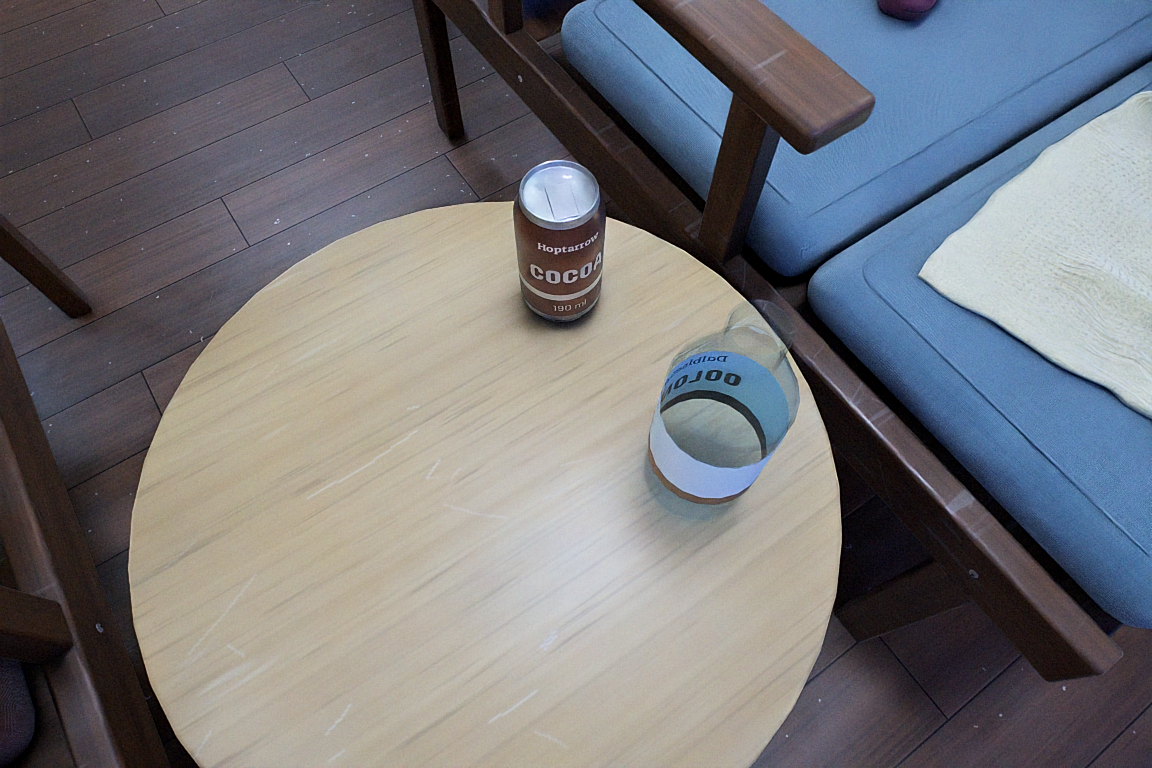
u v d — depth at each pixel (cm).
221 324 106.0
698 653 38.5
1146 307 58.6
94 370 102.5
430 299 48.5
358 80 129.0
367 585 40.0
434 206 116.1
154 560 40.6
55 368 102.6
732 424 44.5
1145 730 82.1
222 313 106.8
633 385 45.7
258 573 40.3
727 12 50.4
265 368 46.1
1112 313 59.6
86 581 59.4
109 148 121.5
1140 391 56.6
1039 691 83.9
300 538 41.2
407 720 37.0
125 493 94.3
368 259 50.0
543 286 43.3
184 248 112.2
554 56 84.0
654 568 40.5
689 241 71.0
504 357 46.6
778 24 49.9
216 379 45.8
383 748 36.4
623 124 79.1
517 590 39.9
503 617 39.3
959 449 58.5
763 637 38.9
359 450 43.6
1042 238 63.2
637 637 38.8
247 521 41.6
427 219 51.6
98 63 130.8
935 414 59.0
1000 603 58.3
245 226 114.2
